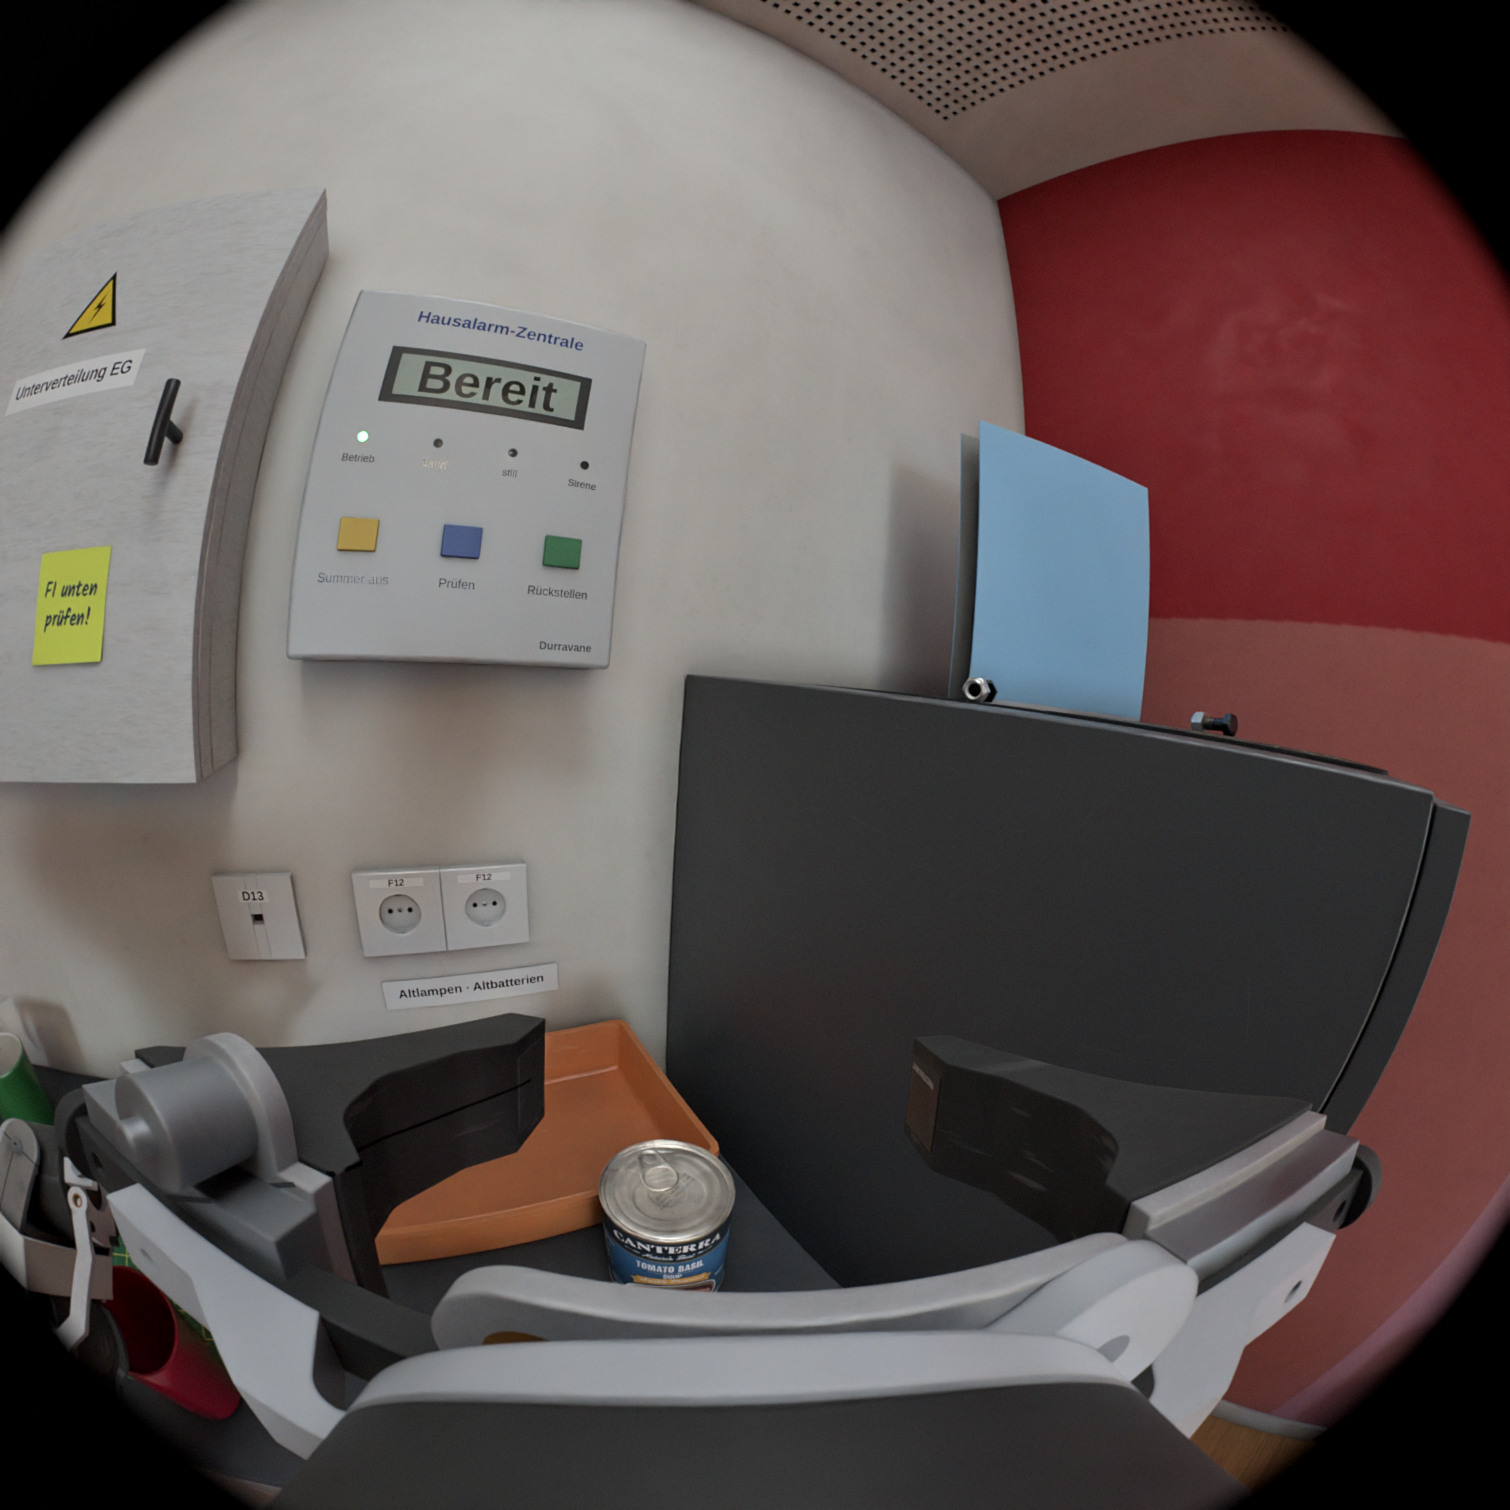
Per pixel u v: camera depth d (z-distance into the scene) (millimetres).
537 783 476
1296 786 134
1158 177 423
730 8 313
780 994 410
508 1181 339
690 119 391
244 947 325
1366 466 331
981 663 541
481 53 218
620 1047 518
